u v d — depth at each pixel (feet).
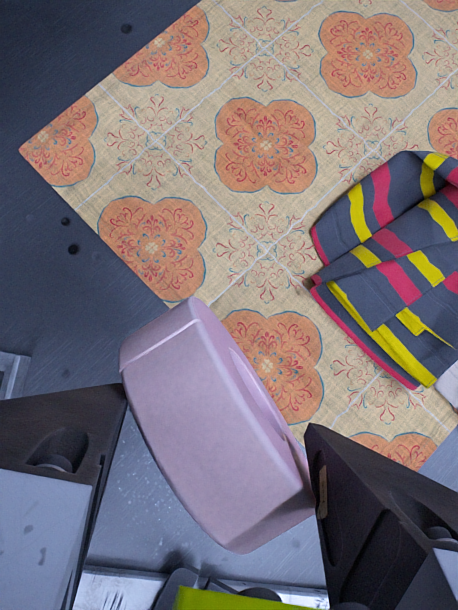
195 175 1.221
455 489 1.122
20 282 1.151
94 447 0.272
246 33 1.302
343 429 1.128
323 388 1.142
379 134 1.270
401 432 1.134
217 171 1.226
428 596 0.228
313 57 1.300
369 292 1.134
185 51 1.282
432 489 0.336
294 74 1.288
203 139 1.240
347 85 1.291
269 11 1.318
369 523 0.297
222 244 1.192
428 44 1.328
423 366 1.107
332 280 1.145
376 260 1.107
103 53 1.271
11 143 1.212
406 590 0.245
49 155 1.209
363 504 0.310
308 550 1.081
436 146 1.273
